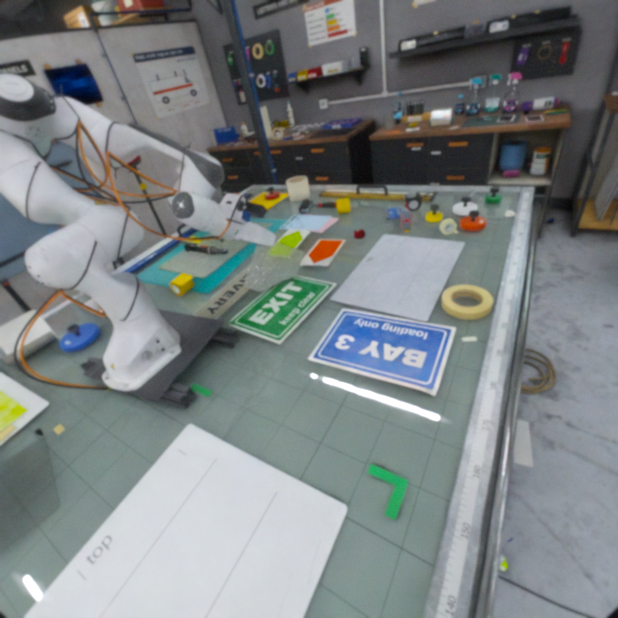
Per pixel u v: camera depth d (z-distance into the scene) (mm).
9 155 652
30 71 2527
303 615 451
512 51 2507
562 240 2565
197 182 843
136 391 803
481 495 531
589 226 2474
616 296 1996
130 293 780
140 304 807
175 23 3445
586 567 1067
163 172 3656
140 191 3474
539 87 2553
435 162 2682
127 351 807
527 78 2545
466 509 520
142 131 796
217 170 852
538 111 2452
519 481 1311
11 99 641
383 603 457
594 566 1064
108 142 778
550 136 2678
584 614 974
